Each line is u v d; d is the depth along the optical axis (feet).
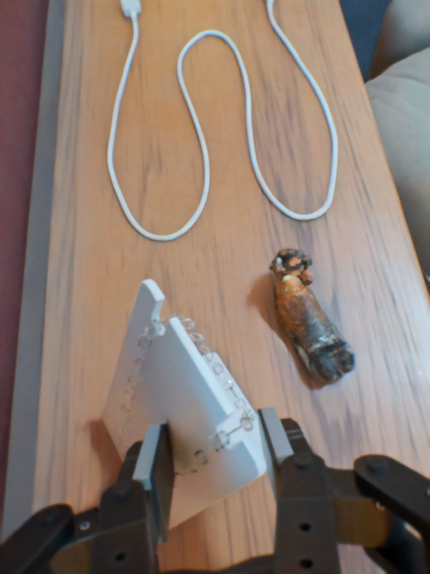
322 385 0.791
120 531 0.294
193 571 0.278
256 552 0.706
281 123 1.029
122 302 0.908
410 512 0.295
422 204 1.553
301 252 0.762
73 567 0.338
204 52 1.153
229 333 0.852
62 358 0.879
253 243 0.919
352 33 3.136
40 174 1.128
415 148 1.540
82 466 0.794
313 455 0.380
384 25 2.053
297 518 0.280
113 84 1.153
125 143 1.070
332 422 0.765
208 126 1.055
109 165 1.037
